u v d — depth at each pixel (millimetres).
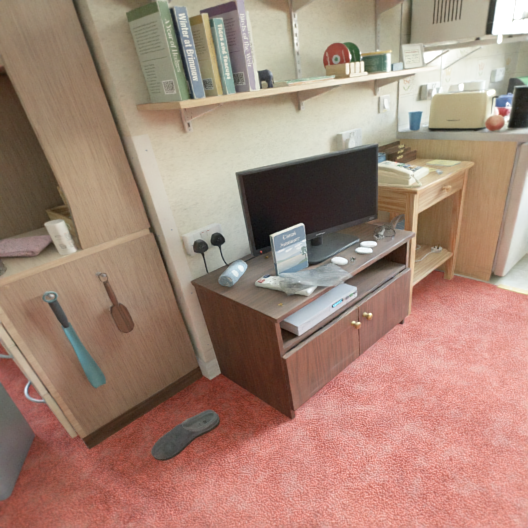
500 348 1635
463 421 1329
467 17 1626
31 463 1353
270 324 1175
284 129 1500
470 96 1773
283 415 1431
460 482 1141
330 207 1453
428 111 2197
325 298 1394
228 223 1456
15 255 1129
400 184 1568
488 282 2107
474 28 1629
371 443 1288
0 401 1295
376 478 1178
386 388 1498
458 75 2305
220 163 1346
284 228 1395
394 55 1830
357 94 1734
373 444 1284
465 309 1909
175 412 1497
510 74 2844
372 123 1880
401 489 1140
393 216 2217
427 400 1426
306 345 1282
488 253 2040
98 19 961
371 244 1491
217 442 1353
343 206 1481
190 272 1403
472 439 1264
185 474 1255
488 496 1097
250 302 1217
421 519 1060
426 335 1760
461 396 1427
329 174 1385
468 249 2104
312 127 1603
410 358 1635
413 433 1306
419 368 1577
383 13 1682
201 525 1105
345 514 1092
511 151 1737
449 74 2227
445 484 1140
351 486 1163
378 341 1756
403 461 1219
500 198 1866
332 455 1263
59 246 1110
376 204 1559
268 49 1333
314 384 1403
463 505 1082
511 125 1770
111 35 991
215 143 1306
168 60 940
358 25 1599
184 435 1333
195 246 1327
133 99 1078
